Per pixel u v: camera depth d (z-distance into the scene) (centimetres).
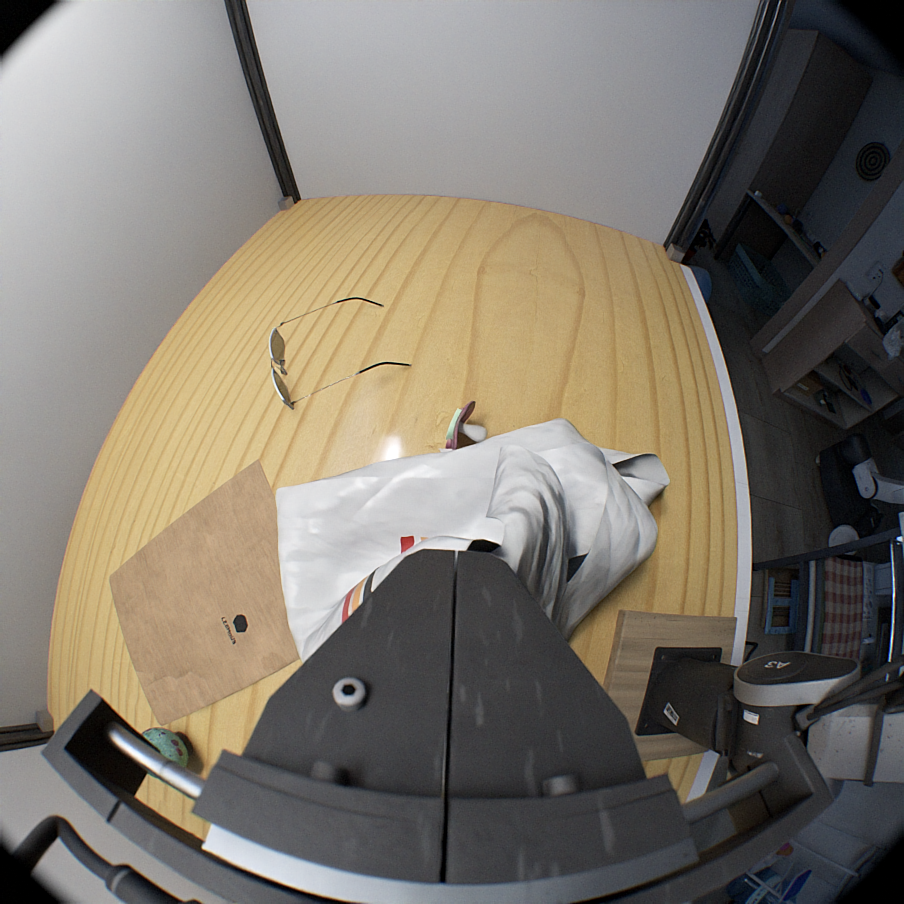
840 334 76.0
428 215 51.6
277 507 27.0
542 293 41.5
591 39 19.1
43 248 13.7
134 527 28.0
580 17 16.0
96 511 28.5
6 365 13.7
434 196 55.6
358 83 32.7
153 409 35.1
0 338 11.8
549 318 39.4
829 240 91.4
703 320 41.5
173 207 31.8
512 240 47.5
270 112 36.3
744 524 28.0
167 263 36.1
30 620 16.4
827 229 89.9
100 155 14.3
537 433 27.8
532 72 27.6
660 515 28.8
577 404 34.0
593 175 42.8
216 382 36.3
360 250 46.8
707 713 12.9
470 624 6.7
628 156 36.7
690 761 17.4
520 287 42.0
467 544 10.1
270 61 25.6
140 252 29.9
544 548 15.5
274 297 42.7
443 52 26.5
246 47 20.2
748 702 9.9
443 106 36.7
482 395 34.5
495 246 46.6
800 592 64.5
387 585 7.9
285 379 35.9
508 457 22.0
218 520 28.8
